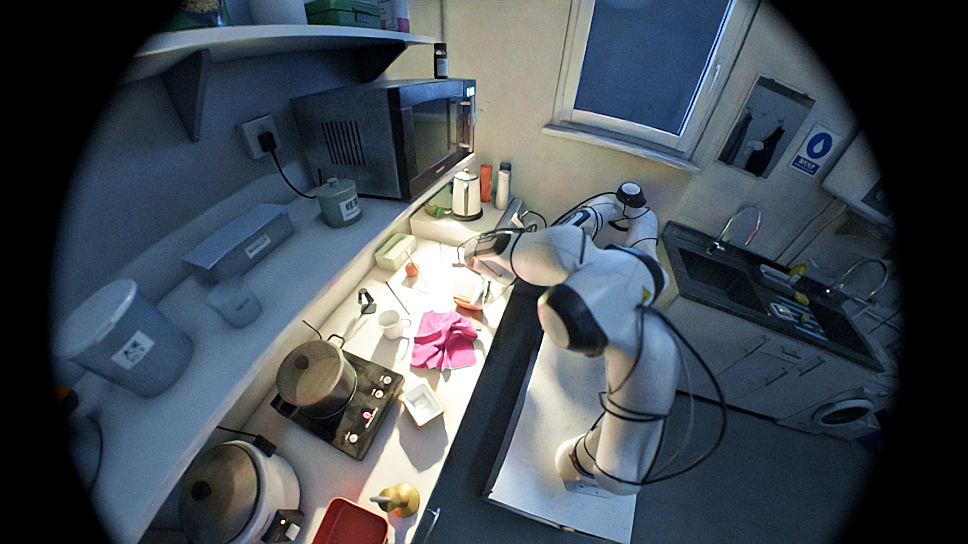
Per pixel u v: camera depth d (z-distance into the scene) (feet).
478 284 2.930
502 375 5.401
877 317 2.985
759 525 3.149
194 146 1.179
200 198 1.348
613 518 1.997
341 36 1.235
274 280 1.389
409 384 2.620
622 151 3.416
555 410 2.734
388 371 2.500
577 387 2.918
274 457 1.742
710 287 4.170
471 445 4.446
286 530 1.469
